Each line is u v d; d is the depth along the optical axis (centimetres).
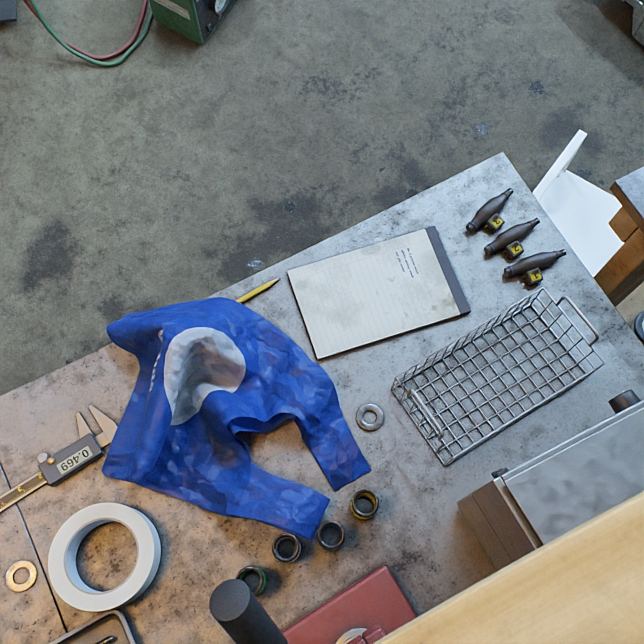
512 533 72.7
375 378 95.9
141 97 214.1
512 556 77.1
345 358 96.8
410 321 97.3
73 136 210.5
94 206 204.0
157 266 198.5
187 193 205.0
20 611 88.1
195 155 208.5
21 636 87.4
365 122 211.1
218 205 203.8
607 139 208.3
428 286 98.8
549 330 97.6
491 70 215.5
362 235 102.1
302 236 200.8
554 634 40.2
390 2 222.8
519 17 220.6
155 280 197.3
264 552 89.6
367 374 96.1
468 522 88.6
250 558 89.4
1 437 94.2
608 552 41.4
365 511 90.9
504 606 40.6
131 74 216.4
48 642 87.1
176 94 214.4
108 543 90.2
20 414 95.0
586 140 208.3
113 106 213.3
